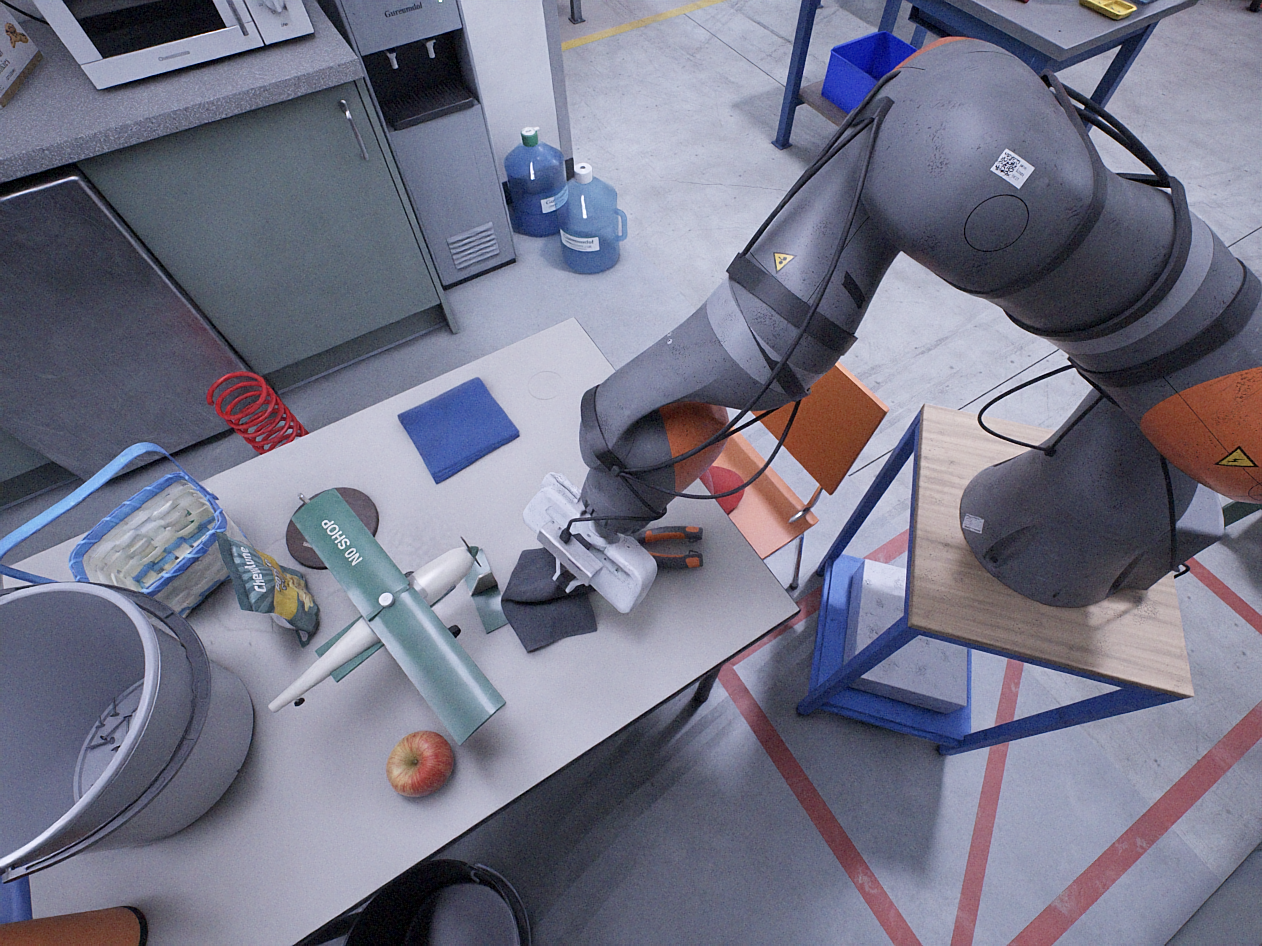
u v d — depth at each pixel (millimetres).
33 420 1567
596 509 733
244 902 713
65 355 1494
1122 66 1921
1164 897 1319
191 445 1924
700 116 2854
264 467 1017
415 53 1748
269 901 714
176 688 654
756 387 569
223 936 697
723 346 562
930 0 1878
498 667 849
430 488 995
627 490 700
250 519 967
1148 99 2914
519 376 1114
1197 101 2904
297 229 1606
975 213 395
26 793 710
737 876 1341
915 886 1331
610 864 1353
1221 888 1319
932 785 1431
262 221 1546
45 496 1833
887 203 434
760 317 533
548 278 2304
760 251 545
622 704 824
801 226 525
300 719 815
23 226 1268
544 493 806
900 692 1328
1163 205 457
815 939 1284
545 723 812
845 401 1065
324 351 2001
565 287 2279
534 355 1139
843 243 447
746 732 1491
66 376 1531
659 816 1400
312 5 1492
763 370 555
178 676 664
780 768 1450
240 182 1455
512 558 932
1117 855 1358
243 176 1450
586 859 1358
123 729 805
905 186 416
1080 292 459
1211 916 1263
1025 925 1295
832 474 1178
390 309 1941
